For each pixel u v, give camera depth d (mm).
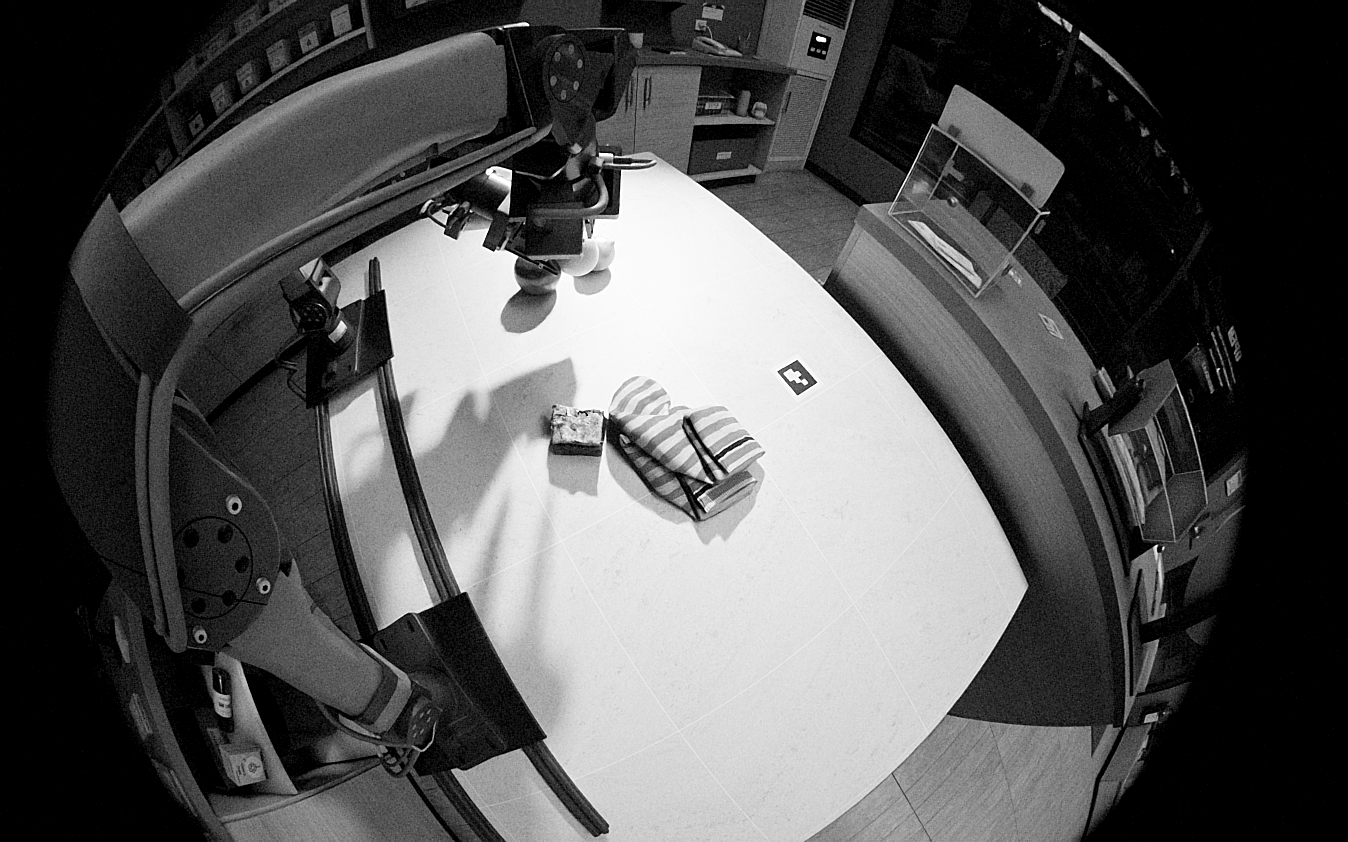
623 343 547
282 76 435
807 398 525
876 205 503
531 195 295
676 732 327
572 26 1067
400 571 383
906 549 429
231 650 57
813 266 1759
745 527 438
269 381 1285
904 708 327
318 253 63
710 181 1987
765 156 1924
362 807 374
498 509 430
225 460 61
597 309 574
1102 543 249
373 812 389
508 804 265
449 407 486
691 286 610
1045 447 351
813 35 1218
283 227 62
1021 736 672
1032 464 390
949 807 584
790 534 436
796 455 484
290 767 433
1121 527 244
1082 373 401
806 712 336
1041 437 355
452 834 583
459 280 598
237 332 967
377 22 561
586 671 355
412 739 190
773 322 586
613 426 487
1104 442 317
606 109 201
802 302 615
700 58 1135
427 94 81
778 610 395
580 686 347
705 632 382
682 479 446
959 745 743
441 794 673
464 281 597
